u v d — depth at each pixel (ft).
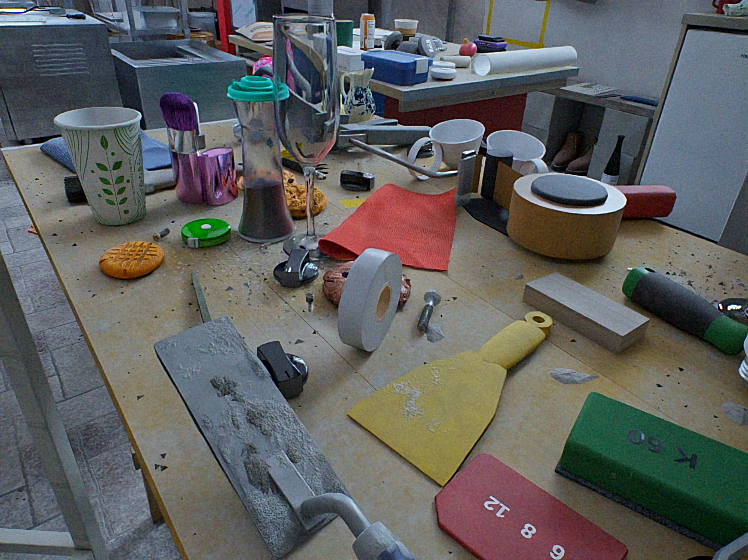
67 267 1.676
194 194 2.087
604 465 0.999
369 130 2.682
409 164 2.303
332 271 1.622
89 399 4.817
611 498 1.017
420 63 5.081
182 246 1.816
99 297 1.540
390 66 5.102
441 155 2.447
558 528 0.951
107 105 9.565
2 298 2.313
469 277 1.709
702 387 1.302
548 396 1.254
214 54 11.501
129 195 1.896
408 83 5.145
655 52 9.518
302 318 1.487
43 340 5.504
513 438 1.141
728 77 7.030
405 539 0.936
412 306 1.556
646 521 0.985
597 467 1.010
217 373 1.083
